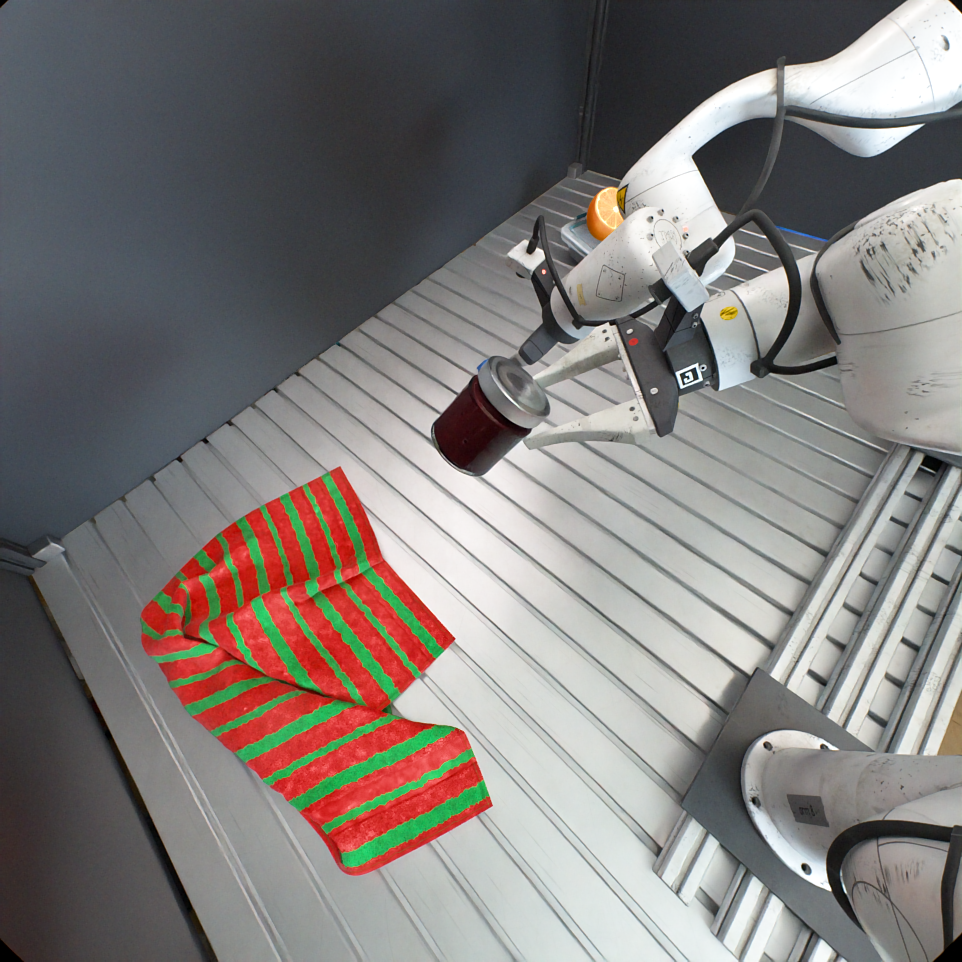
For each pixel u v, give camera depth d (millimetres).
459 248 1053
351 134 725
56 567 713
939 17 302
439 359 881
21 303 550
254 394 858
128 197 568
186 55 539
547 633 590
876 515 608
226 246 679
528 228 1094
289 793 508
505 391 361
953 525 587
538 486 722
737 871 452
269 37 586
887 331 249
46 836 422
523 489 708
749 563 614
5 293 536
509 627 599
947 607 553
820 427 718
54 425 644
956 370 241
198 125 580
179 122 565
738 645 561
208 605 650
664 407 340
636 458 719
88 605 673
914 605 541
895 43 319
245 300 745
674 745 512
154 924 439
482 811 493
